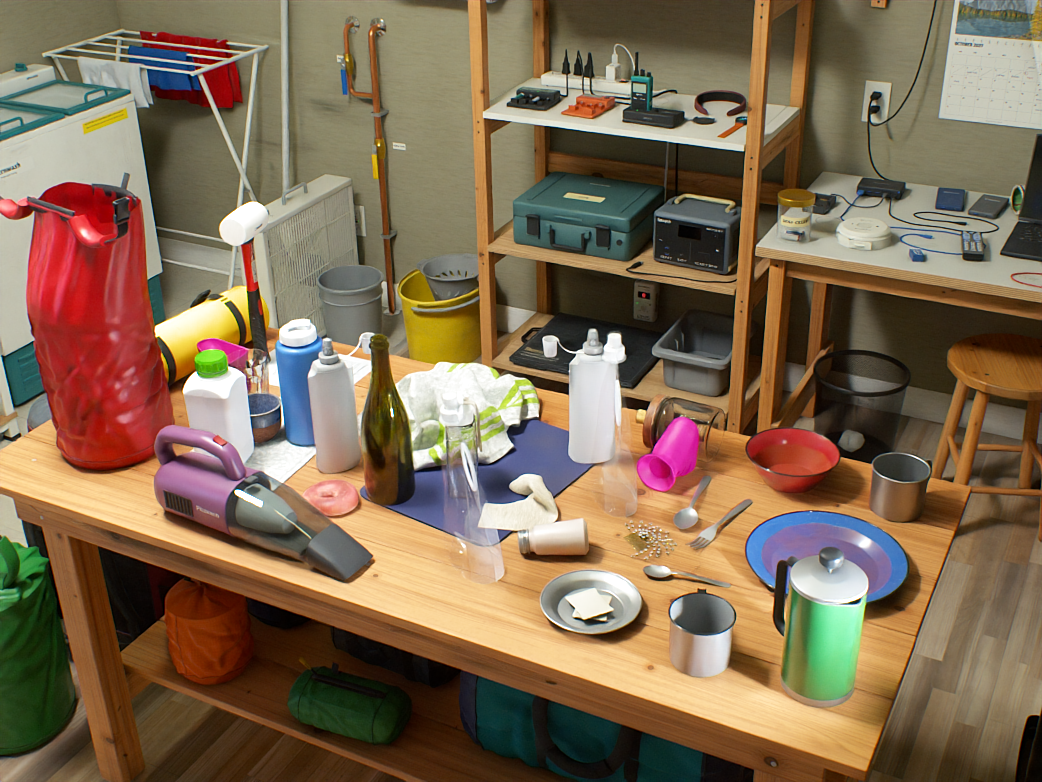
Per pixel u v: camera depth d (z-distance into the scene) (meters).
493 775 2.266
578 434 2.203
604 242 3.624
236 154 4.333
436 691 2.462
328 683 2.374
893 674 1.740
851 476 2.181
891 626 1.829
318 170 4.527
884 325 3.774
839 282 3.135
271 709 2.429
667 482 2.145
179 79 4.335
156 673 2.527
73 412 2.196
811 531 2.029
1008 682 2.809
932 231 3.194
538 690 1.866
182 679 2.510
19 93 4.148
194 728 2.743
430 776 2.267
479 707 2.229
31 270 2.151
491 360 3.961
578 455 2.224
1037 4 3.205
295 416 2.272
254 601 2.630
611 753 2.106
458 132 4.183
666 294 4.077
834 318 3.839
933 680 2.821
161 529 2.089
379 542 2.042
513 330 4.411
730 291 3.458
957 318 3.660
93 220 2.068
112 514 2.132
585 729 2.150
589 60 3.724
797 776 1.702
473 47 3.516
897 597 1.887
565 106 3.606
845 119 3.564
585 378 2.147
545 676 1.847
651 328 4.159
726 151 3.772
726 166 3.792
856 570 1.650
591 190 3.783
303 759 2.655
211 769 2.636
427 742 2.342
